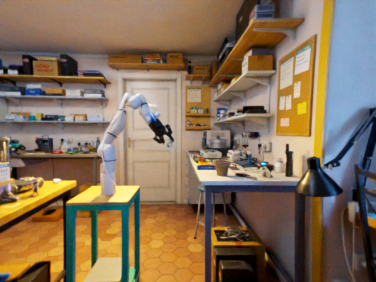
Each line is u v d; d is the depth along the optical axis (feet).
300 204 4.310
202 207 10.656
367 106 3.935
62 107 10.703
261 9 4.605
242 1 6.407
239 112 6.911
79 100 10.733
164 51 10.166
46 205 4.316
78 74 9.671
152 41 9.074
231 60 6.911
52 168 10.921
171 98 11.153
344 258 4.111
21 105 10.697
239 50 6.086
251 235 5.847
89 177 10.988
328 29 3.819
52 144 10.234
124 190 4.832
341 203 4.042
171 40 8.967
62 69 9.600
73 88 10.690
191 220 9.113
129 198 4.255
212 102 10.870
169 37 8.691
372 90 3.919
